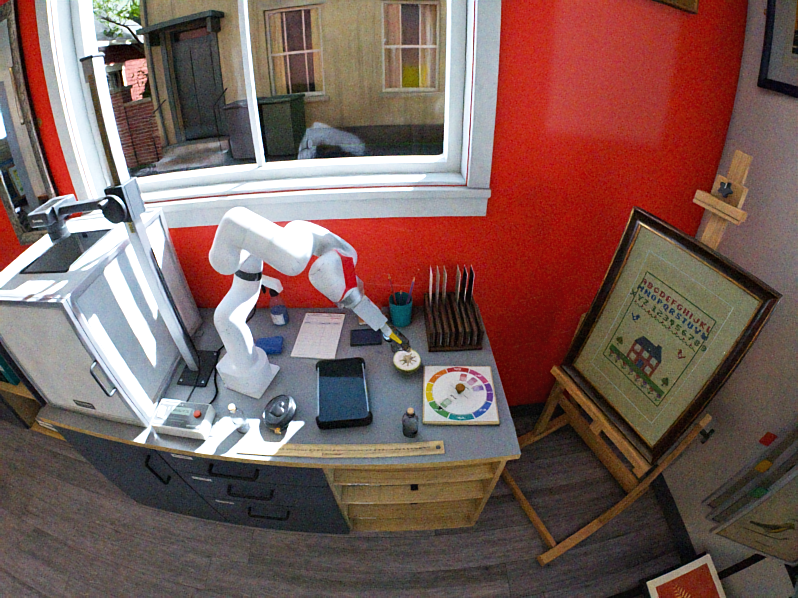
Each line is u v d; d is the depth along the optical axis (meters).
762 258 0.833
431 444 0.821
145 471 0.905
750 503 0.481
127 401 0.741
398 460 0.790
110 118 0.596
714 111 0.894
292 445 0.811
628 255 0.963
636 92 0.885
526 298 1.300
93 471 1.302
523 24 0.797
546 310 1.338
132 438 0.772
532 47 0.831
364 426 0.872
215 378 0.981
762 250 0.832
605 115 0.930
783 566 0.476
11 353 0.665
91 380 0.708
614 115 0.929
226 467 0.831
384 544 1.211
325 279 0.710
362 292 0.778
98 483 1.254
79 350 0.645
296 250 0.703
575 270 1.239
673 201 1.087
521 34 0.812
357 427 0.869
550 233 1.151
